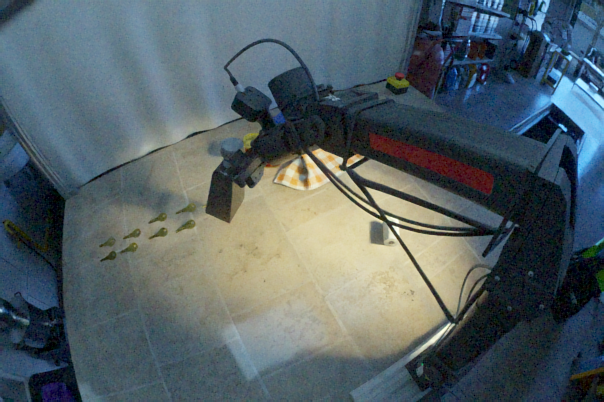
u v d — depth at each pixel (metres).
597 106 3.297
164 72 0.633
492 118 2.162
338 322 0.488
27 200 1.115
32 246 1.044
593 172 1.764
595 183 1.656
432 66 1.342
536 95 2.736
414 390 0.368
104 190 0.699
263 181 0.707
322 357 0.446
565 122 2.504
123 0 0.415
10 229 0.839
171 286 0.531
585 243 1.250
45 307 0.952
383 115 0.215
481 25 2.041
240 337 0.471
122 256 0.569
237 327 0.483
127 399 0.366
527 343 0.934
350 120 0.245
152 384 0.396
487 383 0.858
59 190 0.637
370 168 0.733
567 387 0.671
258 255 0.580
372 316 0.492
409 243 0.590
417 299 0.507
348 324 0.485
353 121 0.239
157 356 0.434
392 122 0.204
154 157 0.777
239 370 0.430
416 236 0.600
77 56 0.446
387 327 0.476
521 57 2.989
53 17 0.331
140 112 0.678
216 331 0.476
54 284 1.135
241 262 0.569
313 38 0.763
